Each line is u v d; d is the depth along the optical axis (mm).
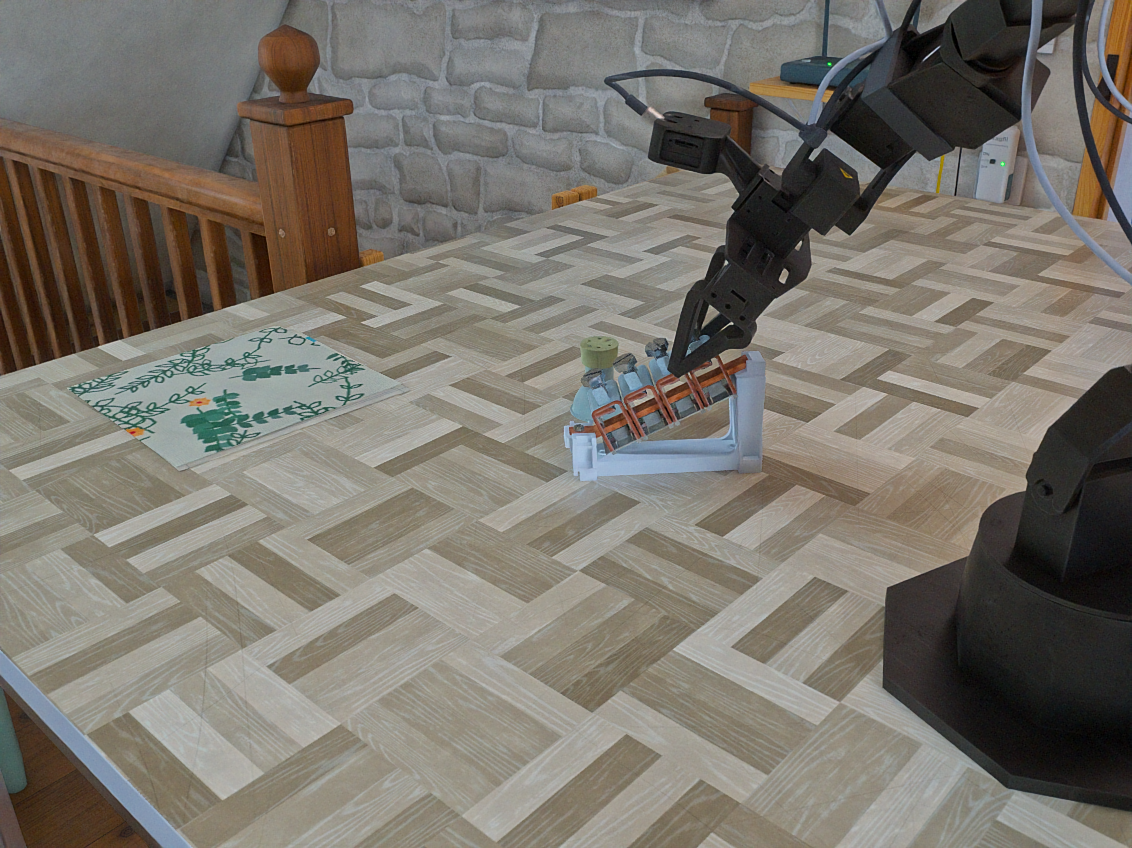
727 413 891
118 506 771
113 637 632
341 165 1382
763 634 623
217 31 2886
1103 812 498
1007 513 584
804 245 752
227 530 739
